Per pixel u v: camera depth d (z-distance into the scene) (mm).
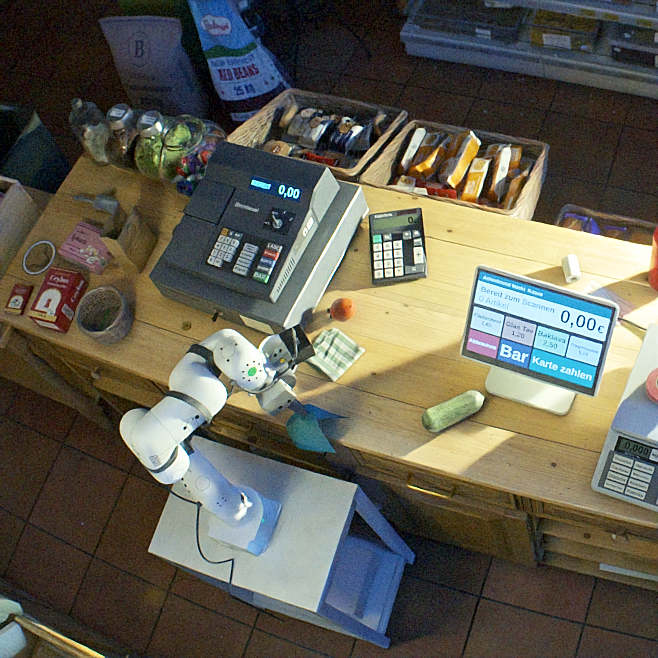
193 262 1812
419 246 2005
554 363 1699
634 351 1871
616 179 3324
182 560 1675
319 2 3961
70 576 2323
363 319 1905
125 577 2344
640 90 3560
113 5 4007
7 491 2473
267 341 1787
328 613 1710
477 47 3535
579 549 2198
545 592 2402
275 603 2206
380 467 1902
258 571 1675
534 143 2566
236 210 1866
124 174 2150
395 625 2325
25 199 2028
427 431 1751
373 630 2088
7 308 1873
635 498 1631
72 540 2397
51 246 1959
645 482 1632
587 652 2296
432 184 2460
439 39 3554
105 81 3660
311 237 1896
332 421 1756
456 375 1829
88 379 2203
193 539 1706
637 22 3209
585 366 1685
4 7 4057
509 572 2436
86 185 2127
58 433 2621
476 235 2047
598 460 1721
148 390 1991
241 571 1672
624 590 2409
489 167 2501
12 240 2002
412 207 2093
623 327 1906
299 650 2259
